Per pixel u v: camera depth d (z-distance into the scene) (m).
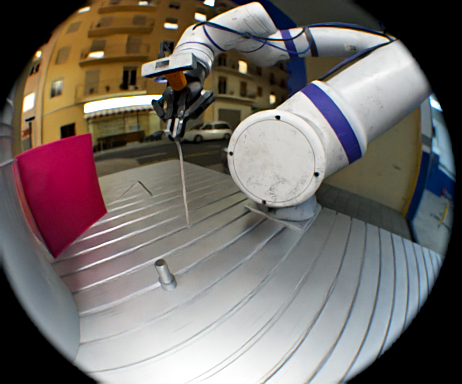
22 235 0.069
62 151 0.253
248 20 0.172
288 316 0.177
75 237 0.304
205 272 0.276
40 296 0.055
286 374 0.077
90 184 0.370
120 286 0.216
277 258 0.305
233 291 0.235
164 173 0.854
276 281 0.249
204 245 0.349
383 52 0.069
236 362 0.111
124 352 0.096
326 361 0.074
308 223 0.416
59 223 0.249
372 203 2.155
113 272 0.243
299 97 0.196
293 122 0.185
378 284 0.172
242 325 0.172
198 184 0.699
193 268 0.284
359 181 2.482
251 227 0.415
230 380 0.080
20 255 0.051
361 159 2.342
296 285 0.234
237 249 0.337
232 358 0.123
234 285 0.248
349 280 0.211
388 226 1.439
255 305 0.206
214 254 0.334
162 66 0.183
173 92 0.247
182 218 0.451
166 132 0.225
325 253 0.298
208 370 0.097
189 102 0.255
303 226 0.388
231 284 0.250
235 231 0.398
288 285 0.237
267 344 0.135
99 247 0.306
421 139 0.941
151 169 0.937
